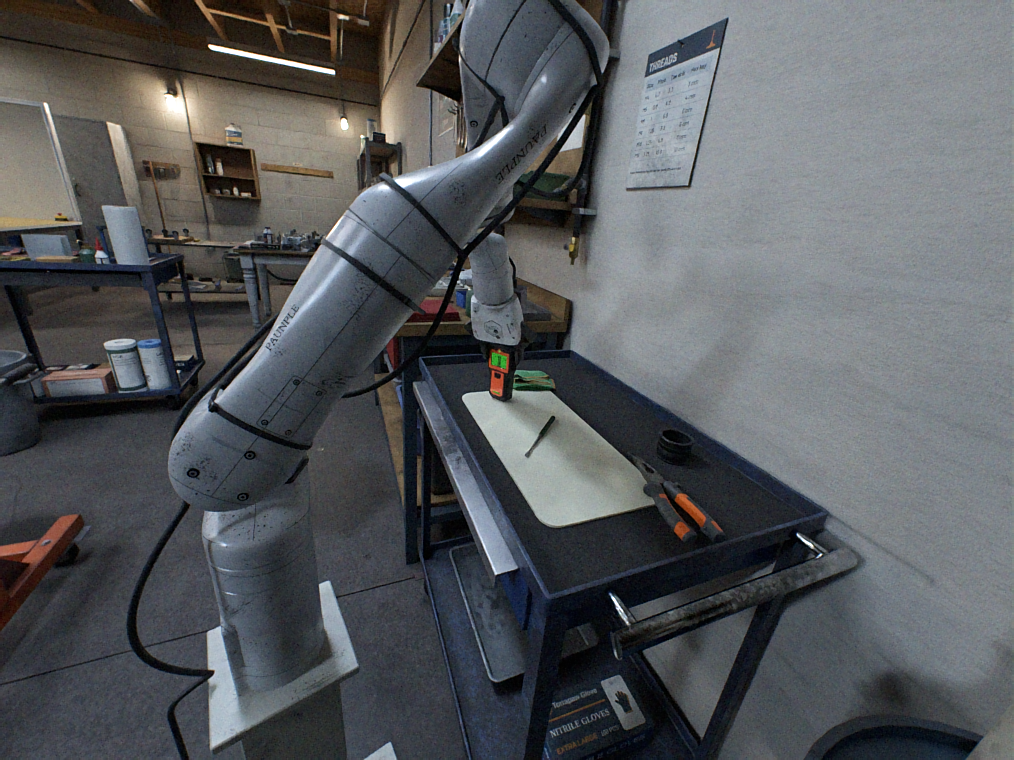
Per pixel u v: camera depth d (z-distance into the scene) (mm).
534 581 457
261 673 424
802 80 635
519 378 1000
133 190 5055
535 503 602
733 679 778
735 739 833
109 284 1991
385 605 1300
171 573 1347
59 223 4068
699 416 861
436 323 364
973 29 468
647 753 888
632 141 998
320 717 483
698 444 820
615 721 876
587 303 1226
